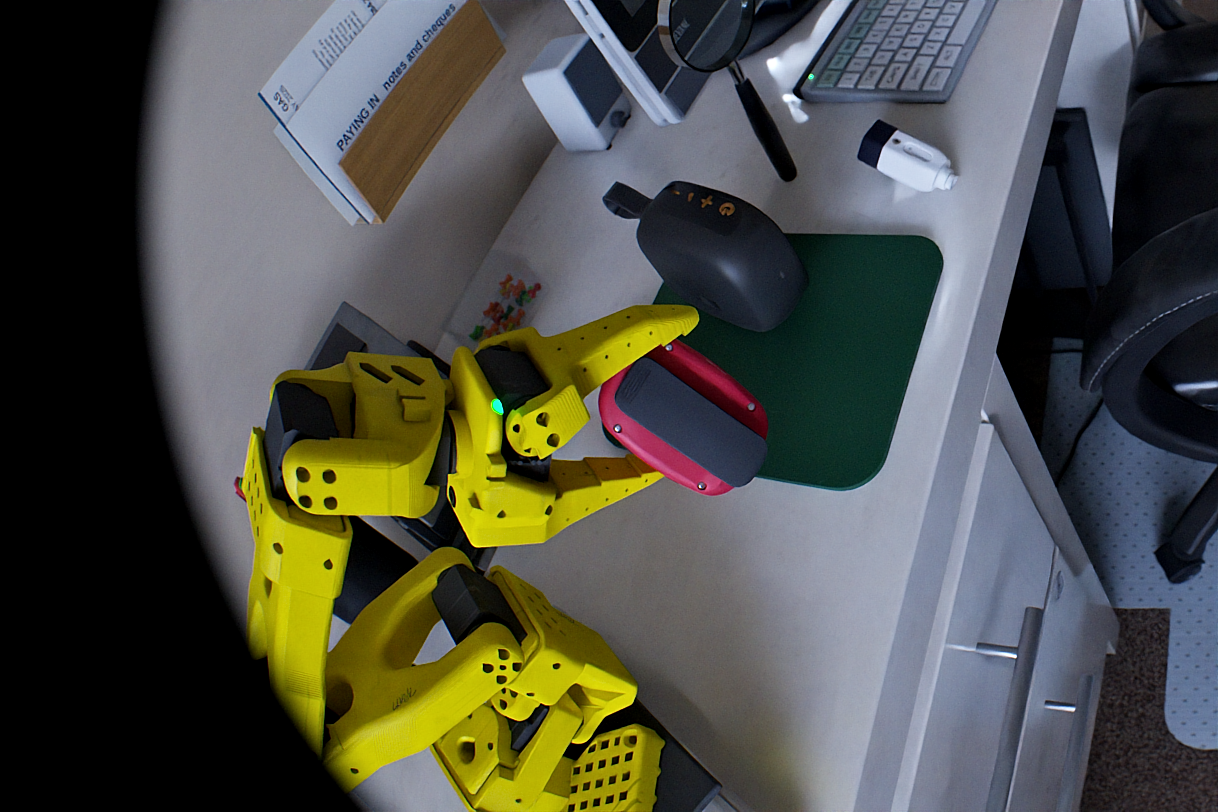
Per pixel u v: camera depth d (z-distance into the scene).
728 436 0.299
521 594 0.262
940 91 0.658
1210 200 0.824
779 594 0.405
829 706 0.358
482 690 0.213
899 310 0.521
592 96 0.680
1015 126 0.625
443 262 0.613
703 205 0.480
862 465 0.450
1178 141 0.886
